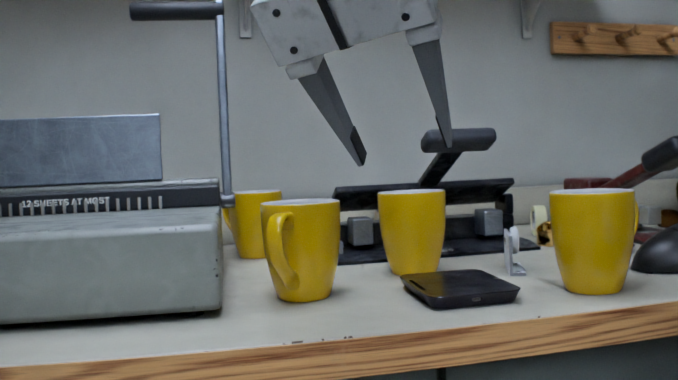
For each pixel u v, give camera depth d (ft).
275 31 1.530
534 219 3.664
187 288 1.918
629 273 2.353
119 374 1.565
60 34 3.652
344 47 1.521
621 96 4.410
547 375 2.028
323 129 3.985
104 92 3.713
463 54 4.160
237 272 2.800
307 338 1.690
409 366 1.719
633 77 4.427
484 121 4.202
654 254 2.323
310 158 3.974
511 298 1.976
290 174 3.951
